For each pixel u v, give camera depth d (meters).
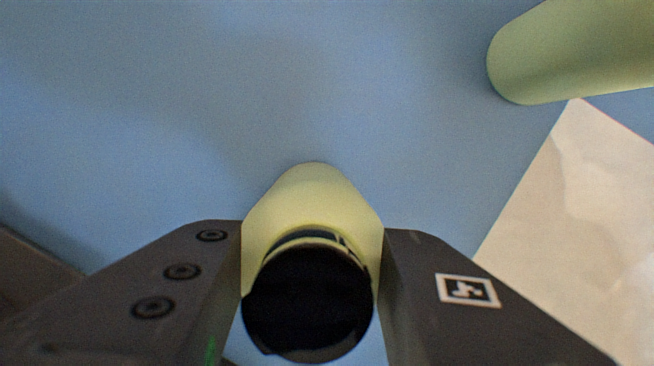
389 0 0.271
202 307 0.092
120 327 0.082
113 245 0.280
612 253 0.289
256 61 0.272
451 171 0.282
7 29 0.266
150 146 0.275
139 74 0.270
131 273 0.101
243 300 0.109
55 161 0.274
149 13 0.267
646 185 0.285
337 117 0.277
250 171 0.278
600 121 0.280
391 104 0.277
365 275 0.110
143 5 0.267
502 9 0.273
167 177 0.277
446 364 0.078
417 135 0.279
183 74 0.271
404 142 0.279
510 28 0.248
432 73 0.276
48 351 0.066
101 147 0.274
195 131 0.275
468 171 0.282
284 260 0.109
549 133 0.280
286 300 0.110
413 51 0.274
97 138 0.273
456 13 0.273
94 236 0.279
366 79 0.275
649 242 0.289
